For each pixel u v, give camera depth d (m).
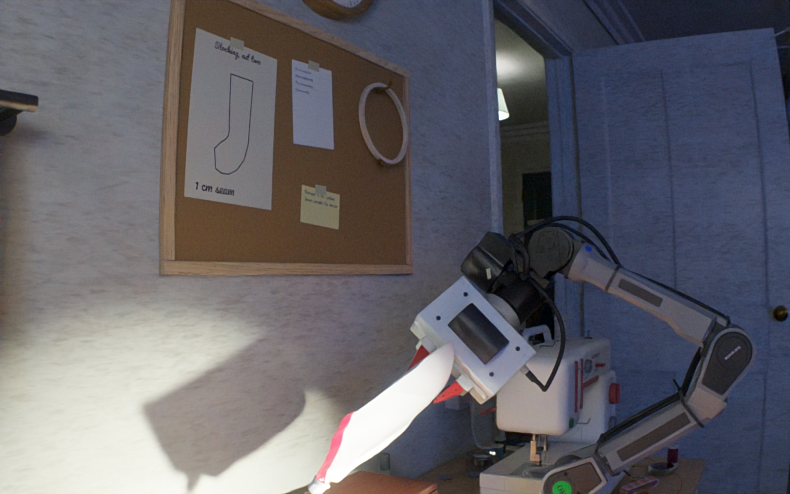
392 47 1.299
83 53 0.706
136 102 0.776
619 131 2.298
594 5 2.735
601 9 2.822
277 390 0.981
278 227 0.988
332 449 0.647
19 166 0.636
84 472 0.684
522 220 5.691
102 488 0.703
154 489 0.769
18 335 0.629
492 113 1.677
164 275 0.811
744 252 2.036
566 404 0.970
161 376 0.797
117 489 0.721
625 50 2.272
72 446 0.674
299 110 1.036
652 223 2.224
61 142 0.683
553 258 0.832
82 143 0.708
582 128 2.365
